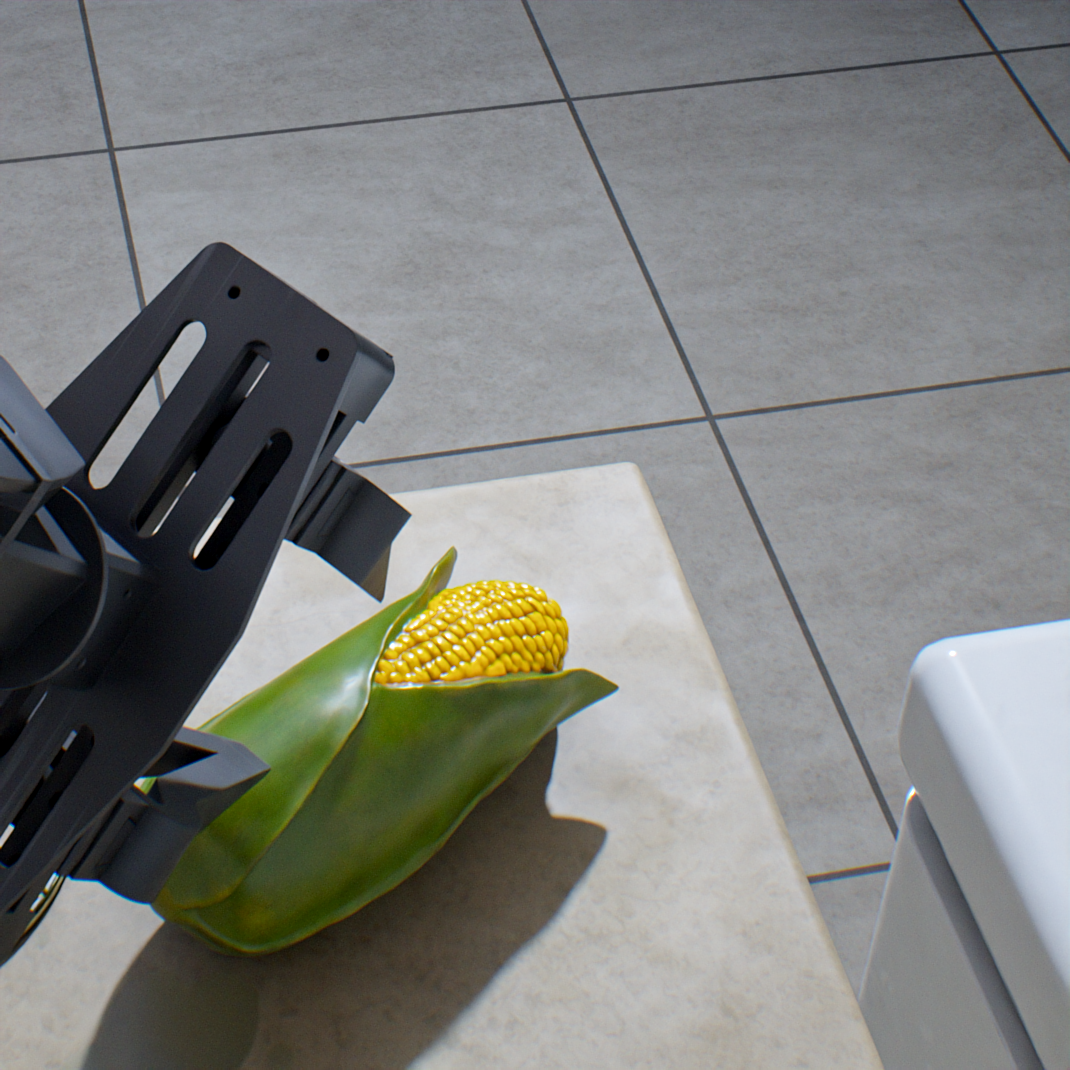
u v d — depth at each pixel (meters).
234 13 2.549
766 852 0.673
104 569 0.465
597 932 0.652
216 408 0.521
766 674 1.879
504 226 2.289
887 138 2.407
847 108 2.444
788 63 2.501
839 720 1.846
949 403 2.117
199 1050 0.622
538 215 2.303
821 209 2.319
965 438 2.084
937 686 0.790
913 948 0.825
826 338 2.178
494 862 0.669
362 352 0.503
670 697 0.715
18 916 0.506
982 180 2.359
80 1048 0.622
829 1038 0.629
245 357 0.522
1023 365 2.156
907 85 2.476
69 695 0.497
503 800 0.685
